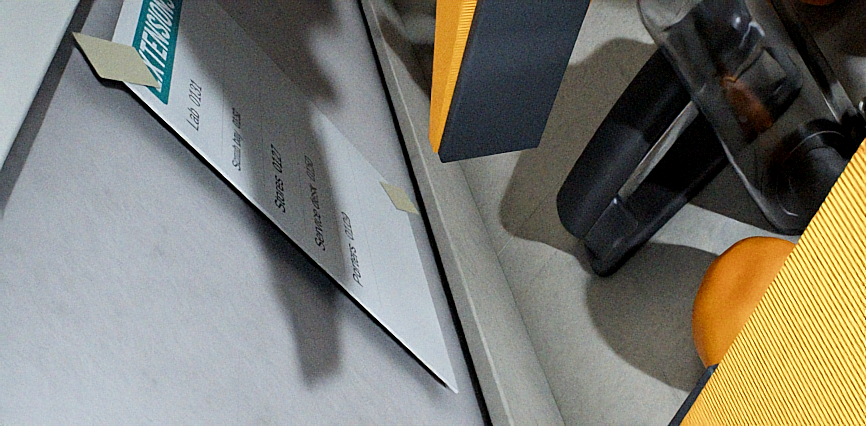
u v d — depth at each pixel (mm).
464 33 110
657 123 450
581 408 460
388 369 355
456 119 117
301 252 355
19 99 213
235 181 319
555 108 626
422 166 580
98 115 284
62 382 194
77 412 192
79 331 210
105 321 220
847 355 55
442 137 121
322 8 715
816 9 473
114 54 299
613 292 485
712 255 443
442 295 487
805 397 59
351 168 456
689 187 470
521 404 417
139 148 294
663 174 489
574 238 535
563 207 486
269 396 264
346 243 377
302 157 400
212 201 315
